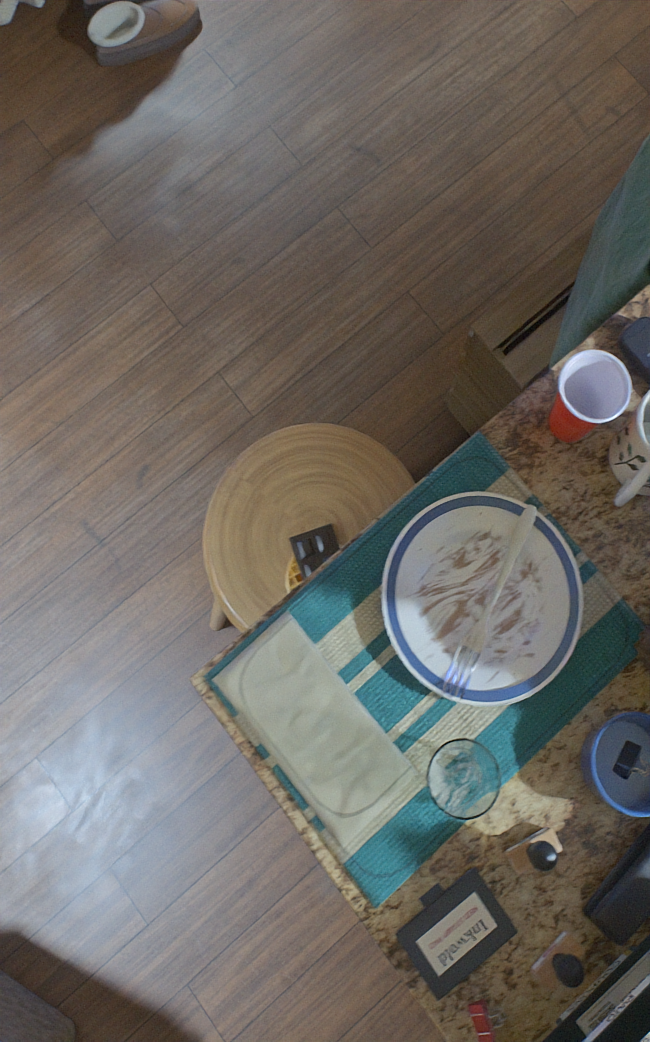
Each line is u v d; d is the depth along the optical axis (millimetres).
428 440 1917
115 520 1882
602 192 2040
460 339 1966
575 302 1492
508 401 1646
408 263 2005
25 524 1881
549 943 845
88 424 1927
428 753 880
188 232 2022
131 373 1951
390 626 888
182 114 2086
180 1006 1684
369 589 914
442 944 831
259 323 1975
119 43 2032
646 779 871
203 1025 1677
